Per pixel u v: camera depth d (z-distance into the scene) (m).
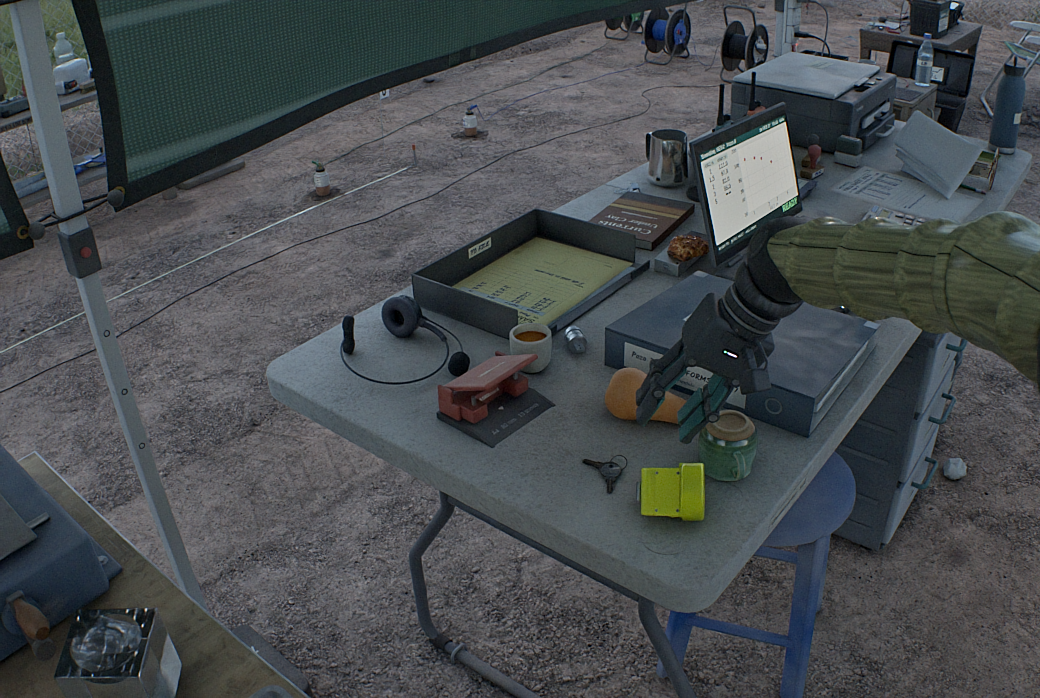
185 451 2.367
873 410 1.776
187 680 0.754
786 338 1.249
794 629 1.524
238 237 3.603
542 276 1.535
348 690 1.683
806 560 1.445
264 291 3.175
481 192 3.912
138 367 2.754
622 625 1.812
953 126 4.459
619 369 1.286
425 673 1.719
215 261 3.420
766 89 2.092
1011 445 2.246
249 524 2.110
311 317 2.993
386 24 1.406
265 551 2.028
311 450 2.360
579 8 1.798
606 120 4.779
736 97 2.151
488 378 1.141
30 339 2.945
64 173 1.063
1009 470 2.158
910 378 1.690
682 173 1.874
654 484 0.998
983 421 2.346
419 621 1.770
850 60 6.024
